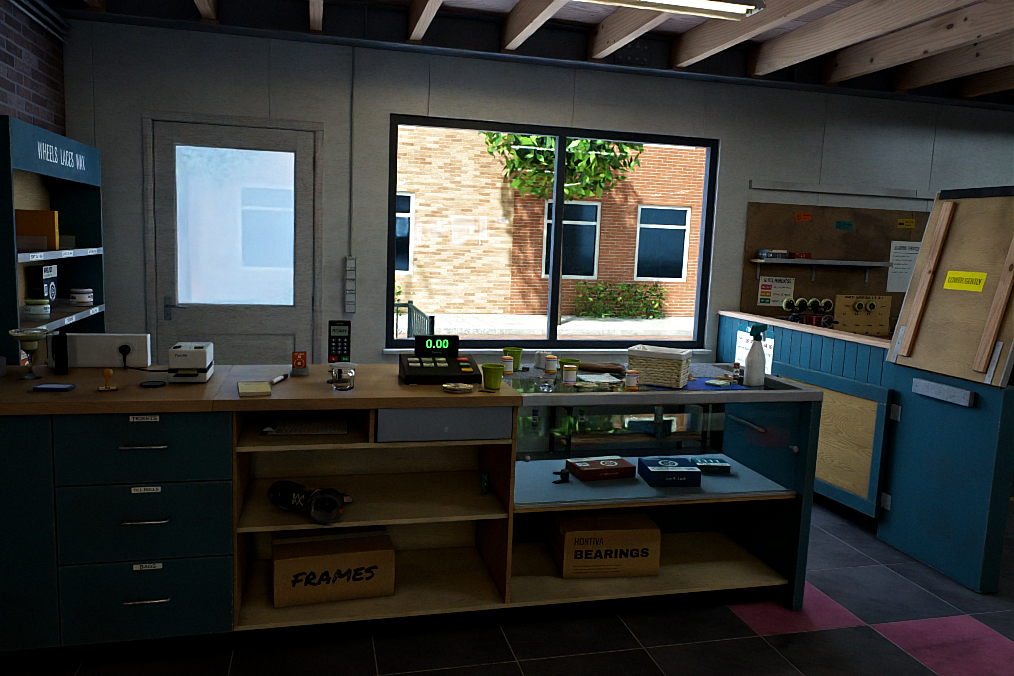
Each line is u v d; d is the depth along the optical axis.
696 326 5.669
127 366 2.917
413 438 2.709
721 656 2.804
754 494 3.101
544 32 4.933
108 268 4.588
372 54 4.791
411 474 3.285
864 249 5.838
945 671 2.762
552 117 5.127
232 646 2.726
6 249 2.971
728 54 5.264
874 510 3.984
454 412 2.733
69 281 4.194
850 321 5.569
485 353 5.185
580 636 2.908
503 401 2.734
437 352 3.067
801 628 3.036
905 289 5.977
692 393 2.918
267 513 2.769
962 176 5.994
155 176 4.584
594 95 5.178
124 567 2.522
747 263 5.609
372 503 2.913
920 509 3.740
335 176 4.837
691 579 3.174
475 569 3.189
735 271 5.621
